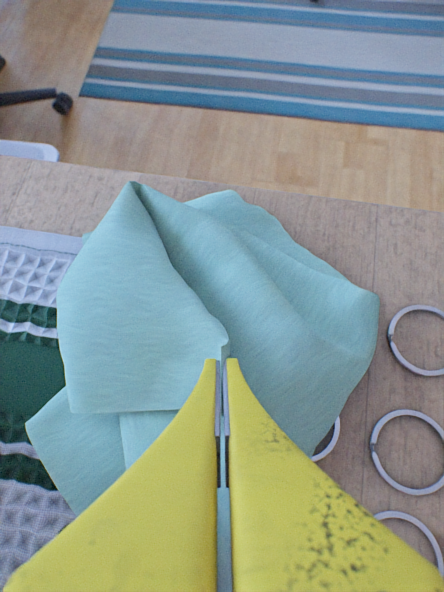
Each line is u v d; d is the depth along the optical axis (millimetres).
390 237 183
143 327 142
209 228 153
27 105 1220
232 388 107
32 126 1189
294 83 1202
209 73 1229
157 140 1154
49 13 1366
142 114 1190
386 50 1236
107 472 143
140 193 163
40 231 191
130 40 1293
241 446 84
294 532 64
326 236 185
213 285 152
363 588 55
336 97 1177
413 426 154
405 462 150
